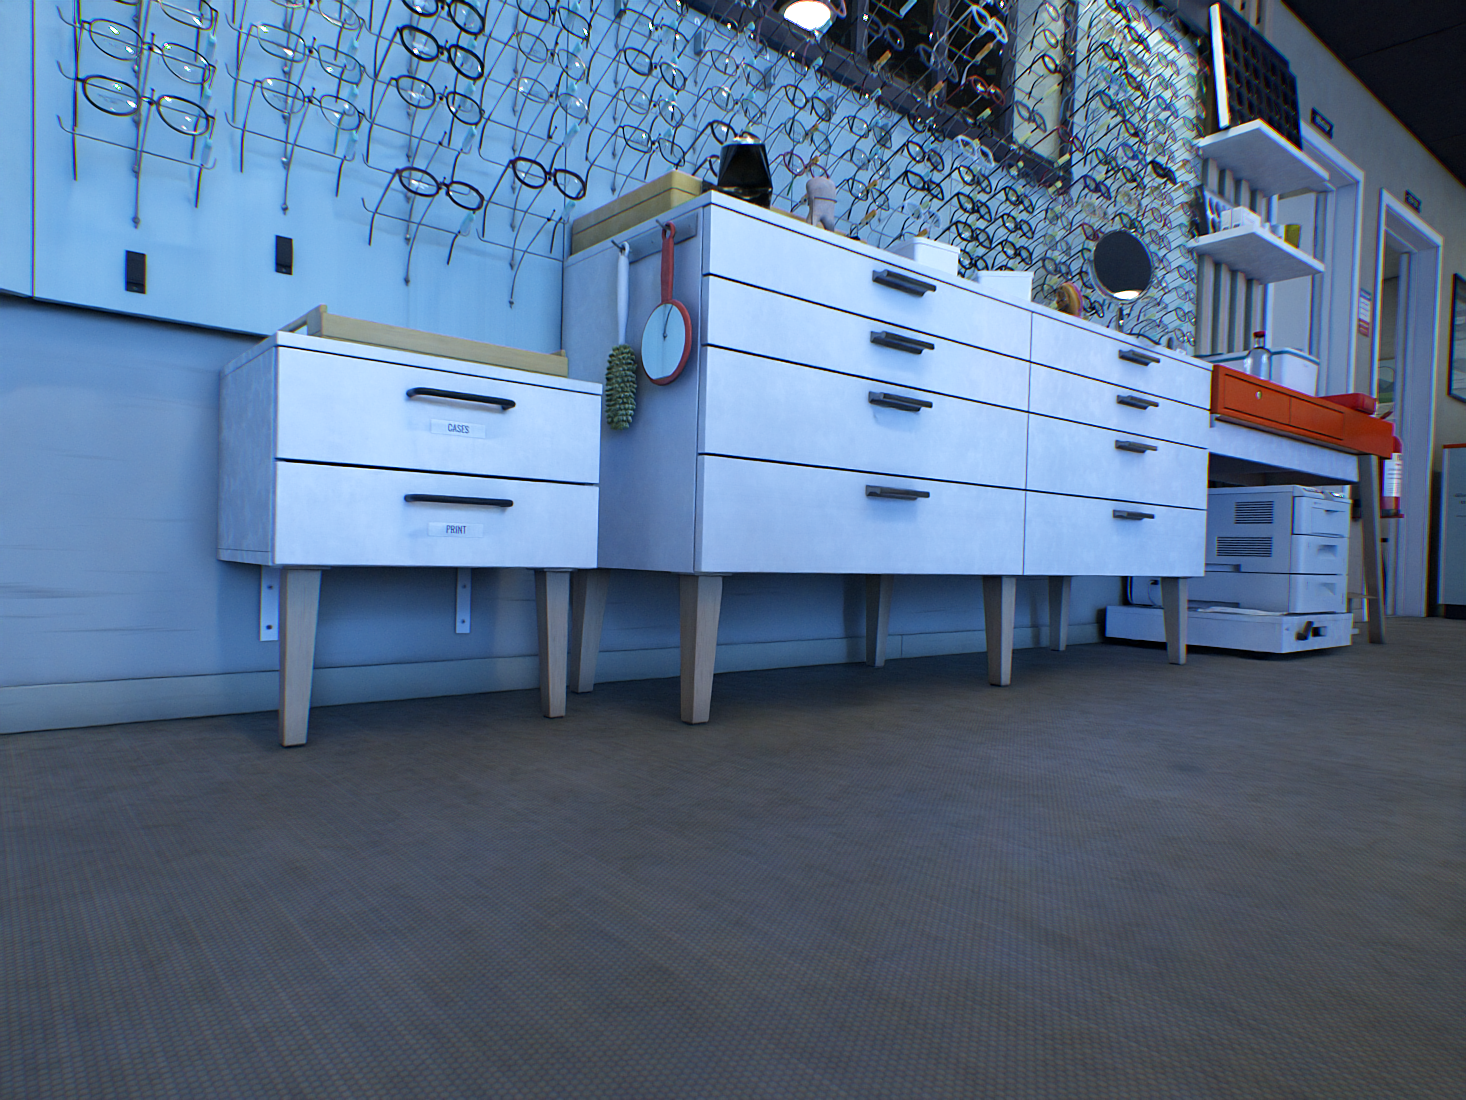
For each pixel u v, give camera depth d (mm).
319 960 558
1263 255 3162
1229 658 2515
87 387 1216
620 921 625
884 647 2084
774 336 1360
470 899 657
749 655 1953
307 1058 453
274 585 1360
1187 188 2810
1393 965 597
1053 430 1852
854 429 1477
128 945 574
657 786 981
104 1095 422
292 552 1077
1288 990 556
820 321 1421
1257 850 825
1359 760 1228
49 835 779
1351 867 788
